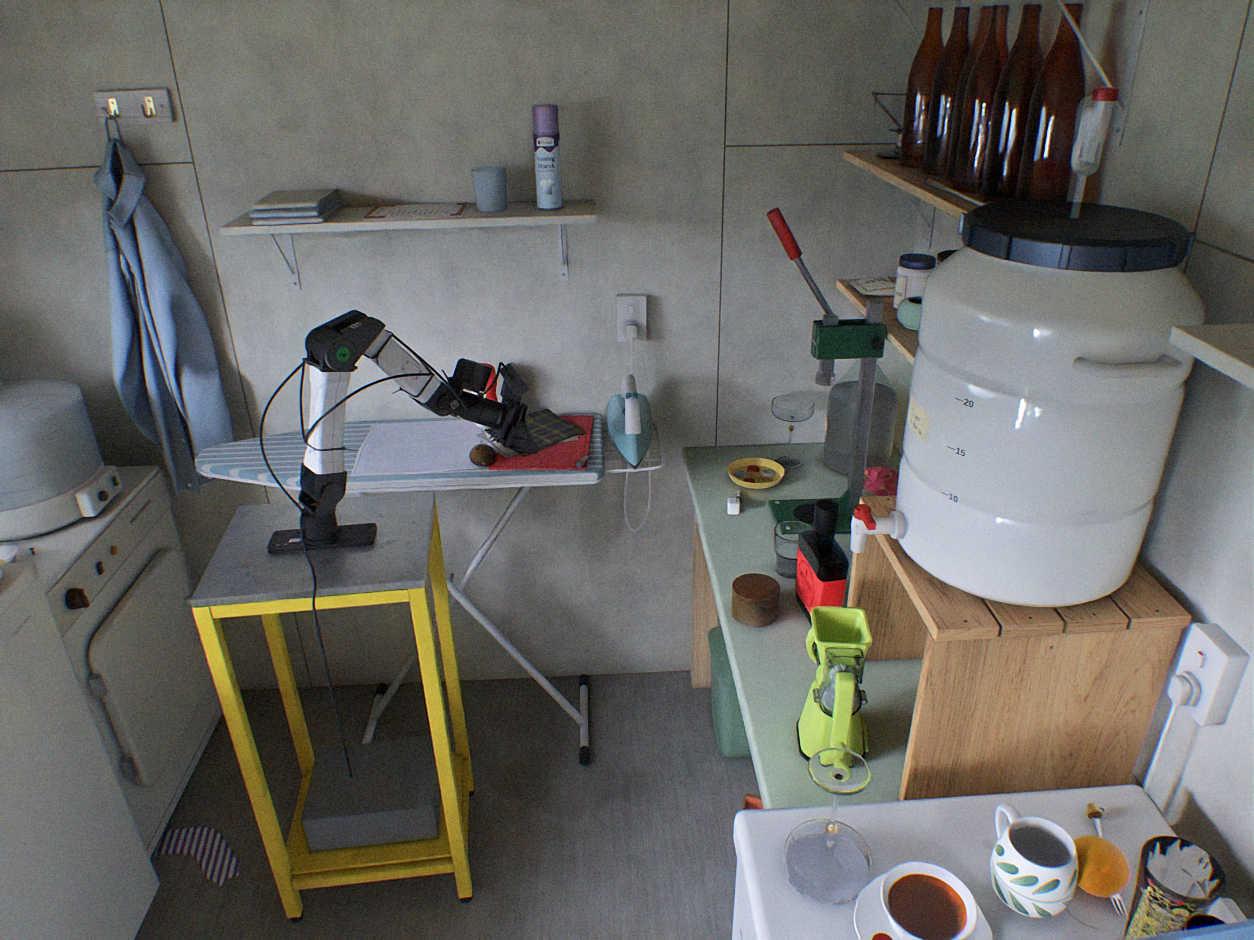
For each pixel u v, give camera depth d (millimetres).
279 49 1865
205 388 2103
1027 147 1555
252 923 1936
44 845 1577
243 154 1957
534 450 1906
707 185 2042
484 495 2380
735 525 1970
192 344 2084
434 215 1891
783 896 1020
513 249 2086
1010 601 1130
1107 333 954
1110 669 1162
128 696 1942
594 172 2016
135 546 2059
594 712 2532
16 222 1995
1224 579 1097
